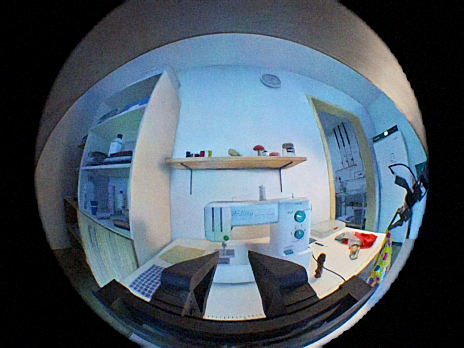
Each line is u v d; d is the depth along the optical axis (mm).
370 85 609
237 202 390
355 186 1672
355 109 1033
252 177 799
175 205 752
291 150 661
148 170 520
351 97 1098
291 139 864
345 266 184
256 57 949
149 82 578
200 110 909
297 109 934
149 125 505
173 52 782
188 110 910
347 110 983
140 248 358
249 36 678
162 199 645
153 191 556
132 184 393
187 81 999
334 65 719
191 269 55
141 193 451
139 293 131
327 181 796
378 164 761
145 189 486
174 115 795
